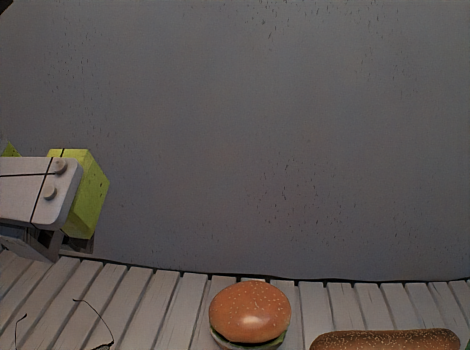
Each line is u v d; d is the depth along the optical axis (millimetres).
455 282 518
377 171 467
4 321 410
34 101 473
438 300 481
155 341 430
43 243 130
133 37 422
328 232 516
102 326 440
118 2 404
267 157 479
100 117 476
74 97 468
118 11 409
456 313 443
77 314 455
